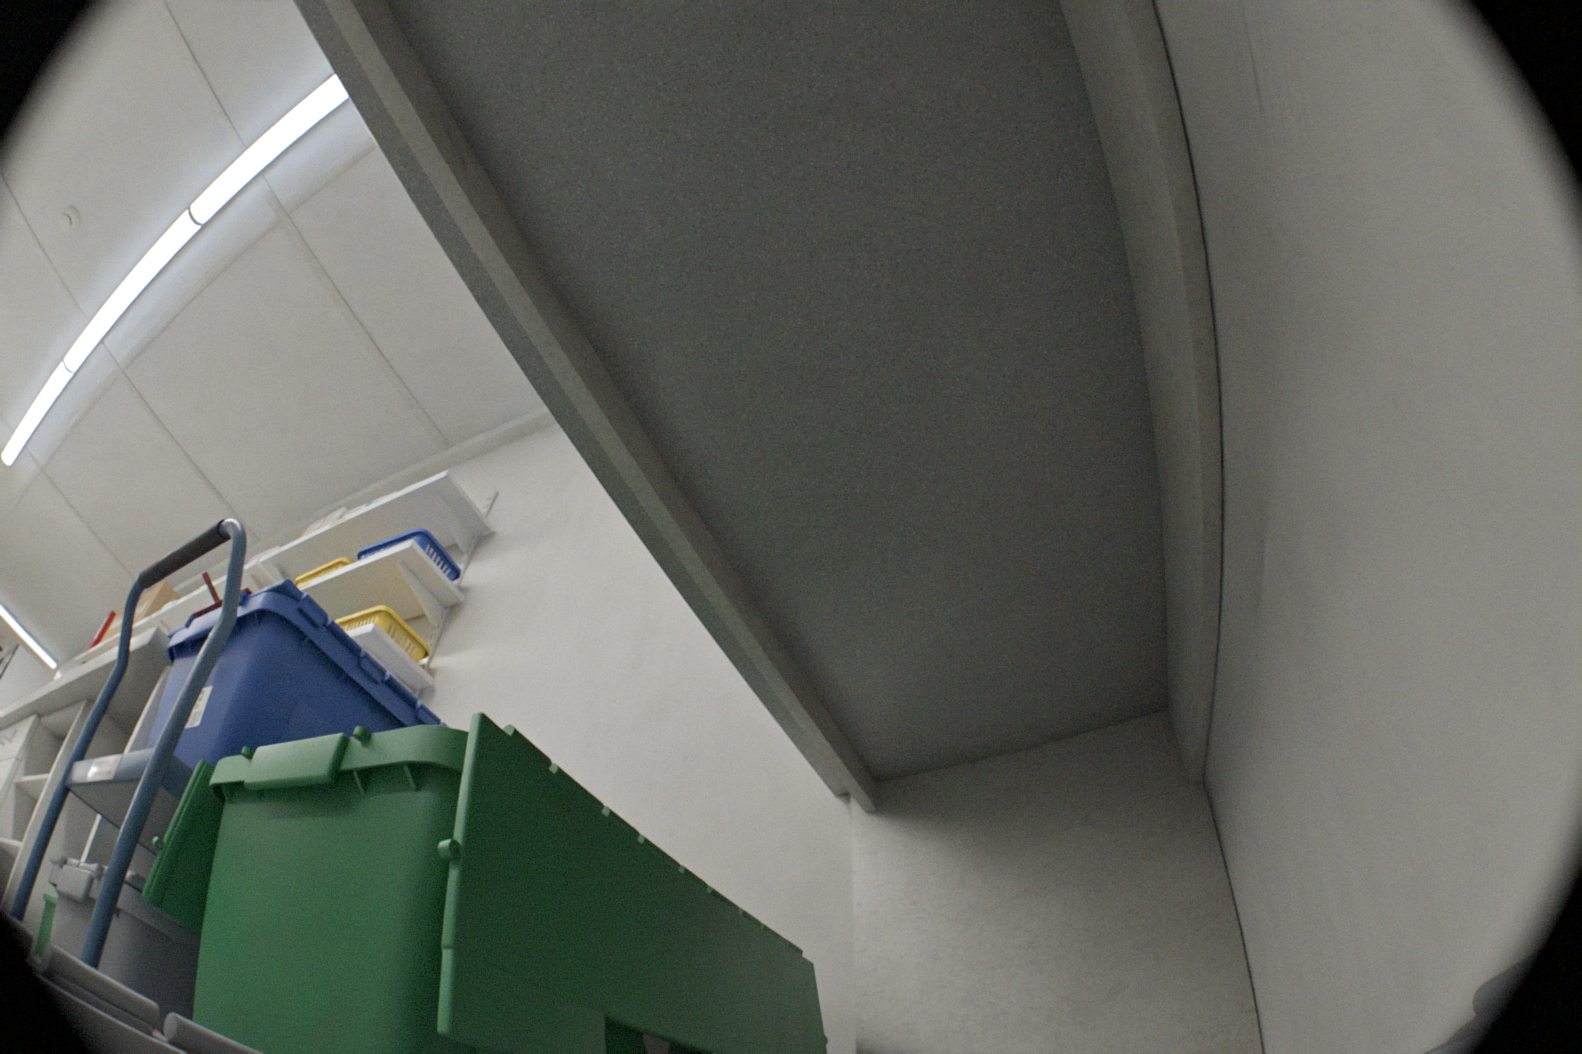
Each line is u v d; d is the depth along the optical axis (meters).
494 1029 0.322
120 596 3.117
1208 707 0.718
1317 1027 0.394
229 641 0.832
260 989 0.383
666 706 1.322
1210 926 0.699
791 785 1.111
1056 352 0.584
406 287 2.043
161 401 2.277
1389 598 0.274
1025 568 0.748
